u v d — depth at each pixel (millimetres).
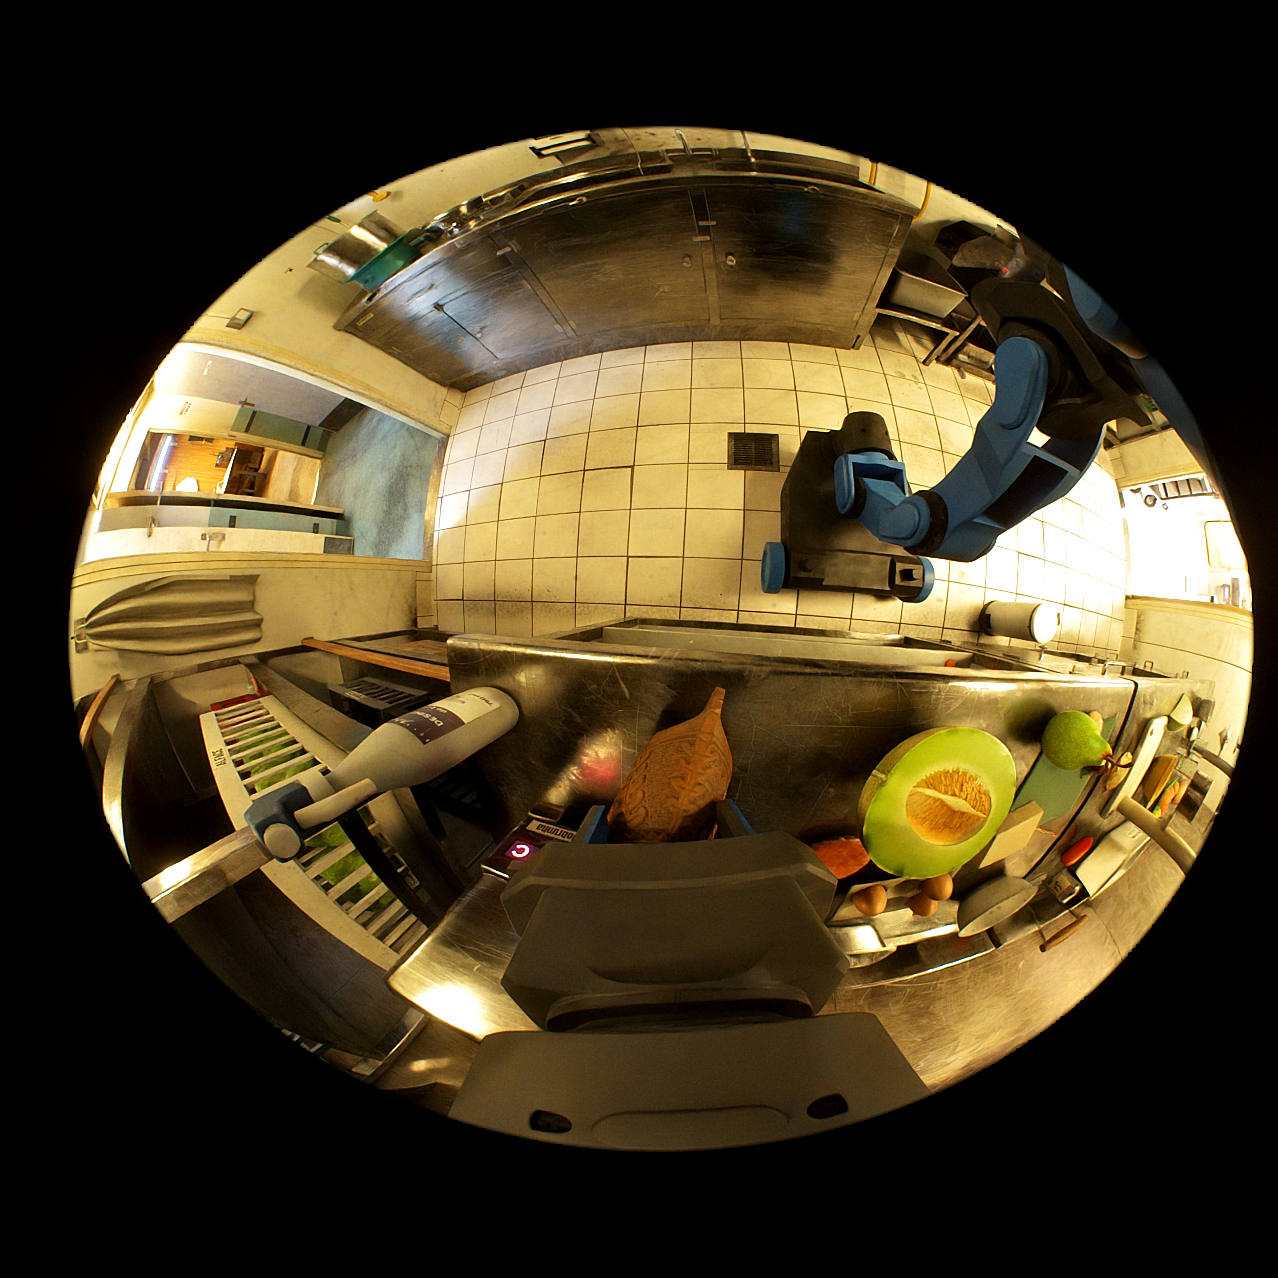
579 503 1110
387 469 1301
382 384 667
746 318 654
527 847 222
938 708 201
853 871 224
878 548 781
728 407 920
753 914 53
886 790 166
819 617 1015
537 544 1177
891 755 185
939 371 645
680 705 247
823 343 737
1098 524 539
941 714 201
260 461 2021
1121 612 557
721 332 785
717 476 991
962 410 678
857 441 593
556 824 264
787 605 1031
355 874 170
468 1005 55
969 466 260
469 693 254
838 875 229
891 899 232
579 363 976
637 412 990
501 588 1251
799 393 848
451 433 1167
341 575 839
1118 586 545
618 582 1139
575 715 269
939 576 882
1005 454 175
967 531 320
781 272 380
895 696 209
